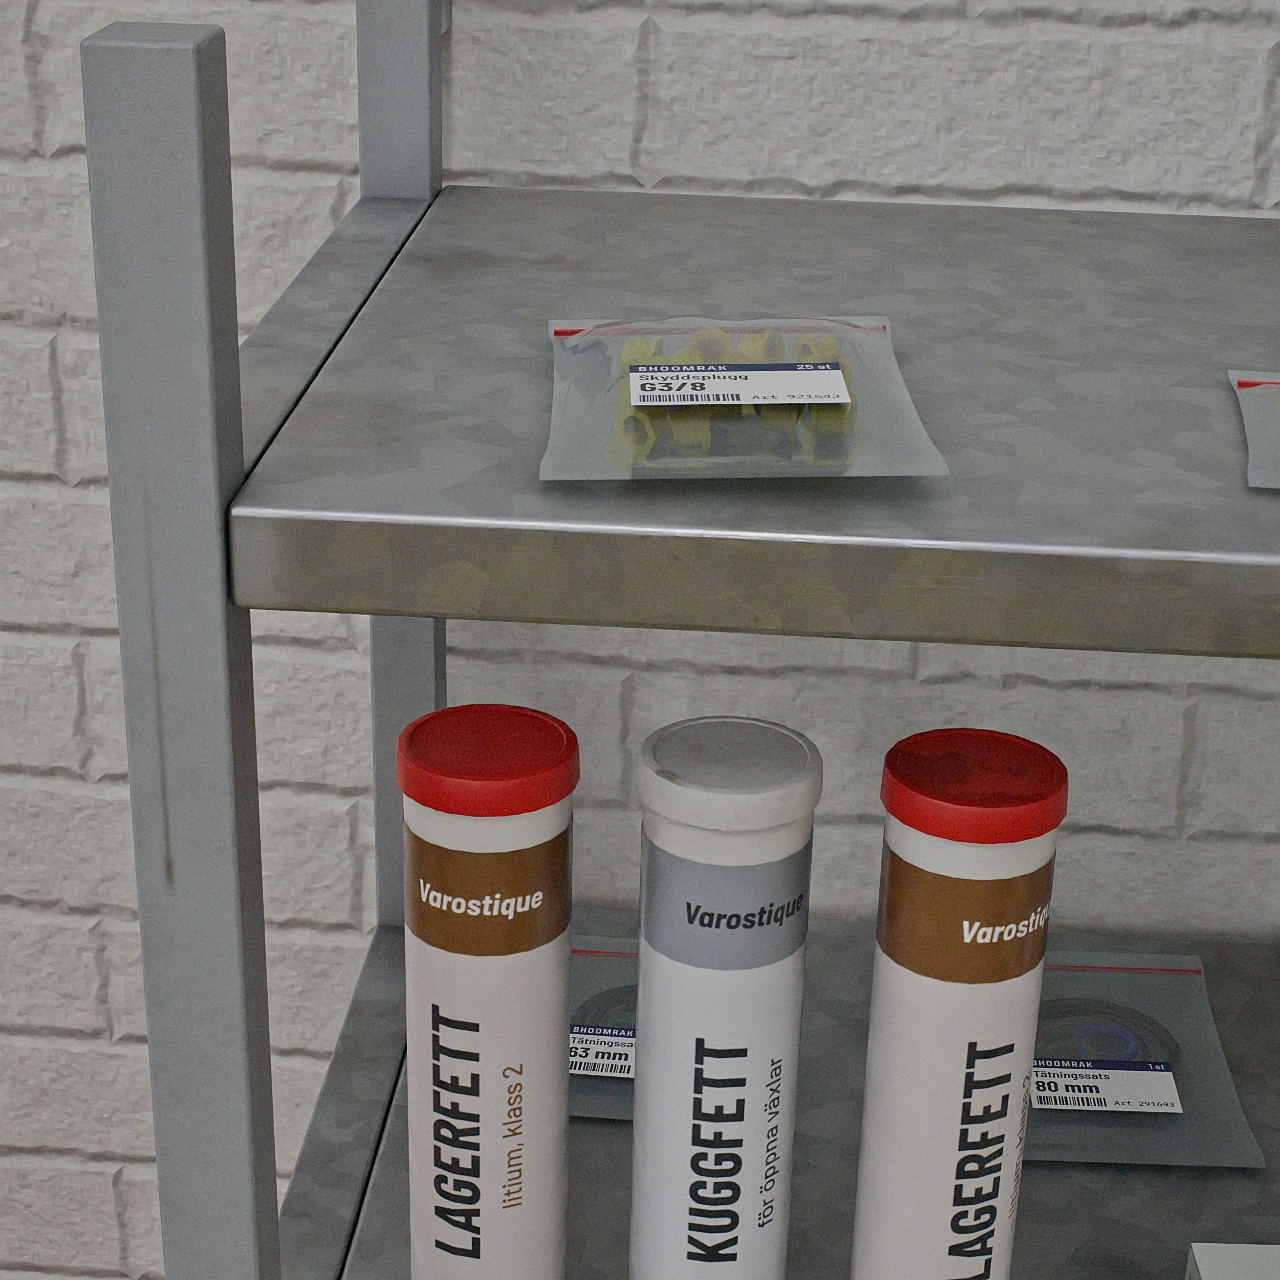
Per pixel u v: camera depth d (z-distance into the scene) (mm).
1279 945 1089
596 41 982
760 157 997
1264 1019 1030
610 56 984
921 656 1082
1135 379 741
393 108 939
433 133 947
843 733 1100
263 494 624
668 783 702
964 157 991
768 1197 762
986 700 1089
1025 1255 875
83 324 1047
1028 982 725
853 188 999
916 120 986
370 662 1039
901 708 1093
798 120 989
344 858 1146
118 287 591
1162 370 751
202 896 660
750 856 705
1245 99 973
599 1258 868
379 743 1052
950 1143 739
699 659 1091
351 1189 902
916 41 973
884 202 965
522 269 849
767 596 615
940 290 836
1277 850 1109
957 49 973
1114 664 1077
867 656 1084
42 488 1079
